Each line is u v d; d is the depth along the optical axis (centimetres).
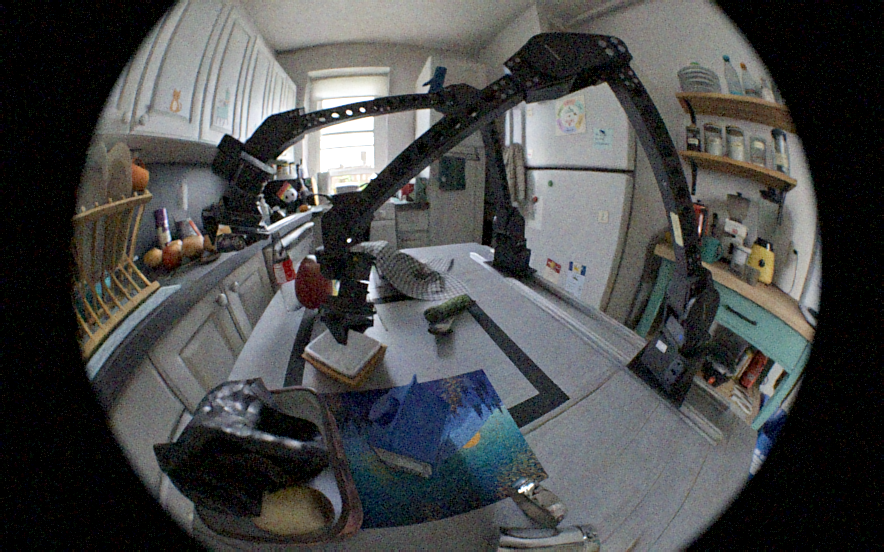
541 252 100.1
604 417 21.3
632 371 25.9
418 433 14.8
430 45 149.1
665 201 18.5
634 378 26.0
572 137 69.4
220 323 33.9
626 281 71.2
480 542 8.8
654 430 15.7
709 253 39.0
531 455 18.6
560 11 73.5
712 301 14.6
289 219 95.9
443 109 41.6
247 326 46.3
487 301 55.5
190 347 21.6
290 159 142.5
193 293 24.6
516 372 32.8
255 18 44.7
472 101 21.5
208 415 8.1
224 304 34.7
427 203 149.9
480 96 21.0
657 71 52.0
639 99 13.9
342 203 31.2
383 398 17.3
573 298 51.7
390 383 30.6
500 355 37.0
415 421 15.5
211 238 24.0
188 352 20.5
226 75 38.4
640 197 57.1
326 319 33.0
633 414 19.9
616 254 61.3
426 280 66.0
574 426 21.4
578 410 23.7
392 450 14.1
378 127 186.5
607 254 64.6
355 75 152.2
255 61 54.9
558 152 78.7
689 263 17.3
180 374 16.1
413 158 26.6
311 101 149.8
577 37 12.2
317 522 6.7
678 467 7.9
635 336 34.6
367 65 144.0
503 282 66.1
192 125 31.5
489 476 16.7
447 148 26.6
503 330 44.0
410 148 26.3
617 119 48.2
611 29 61.2
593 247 70.5
